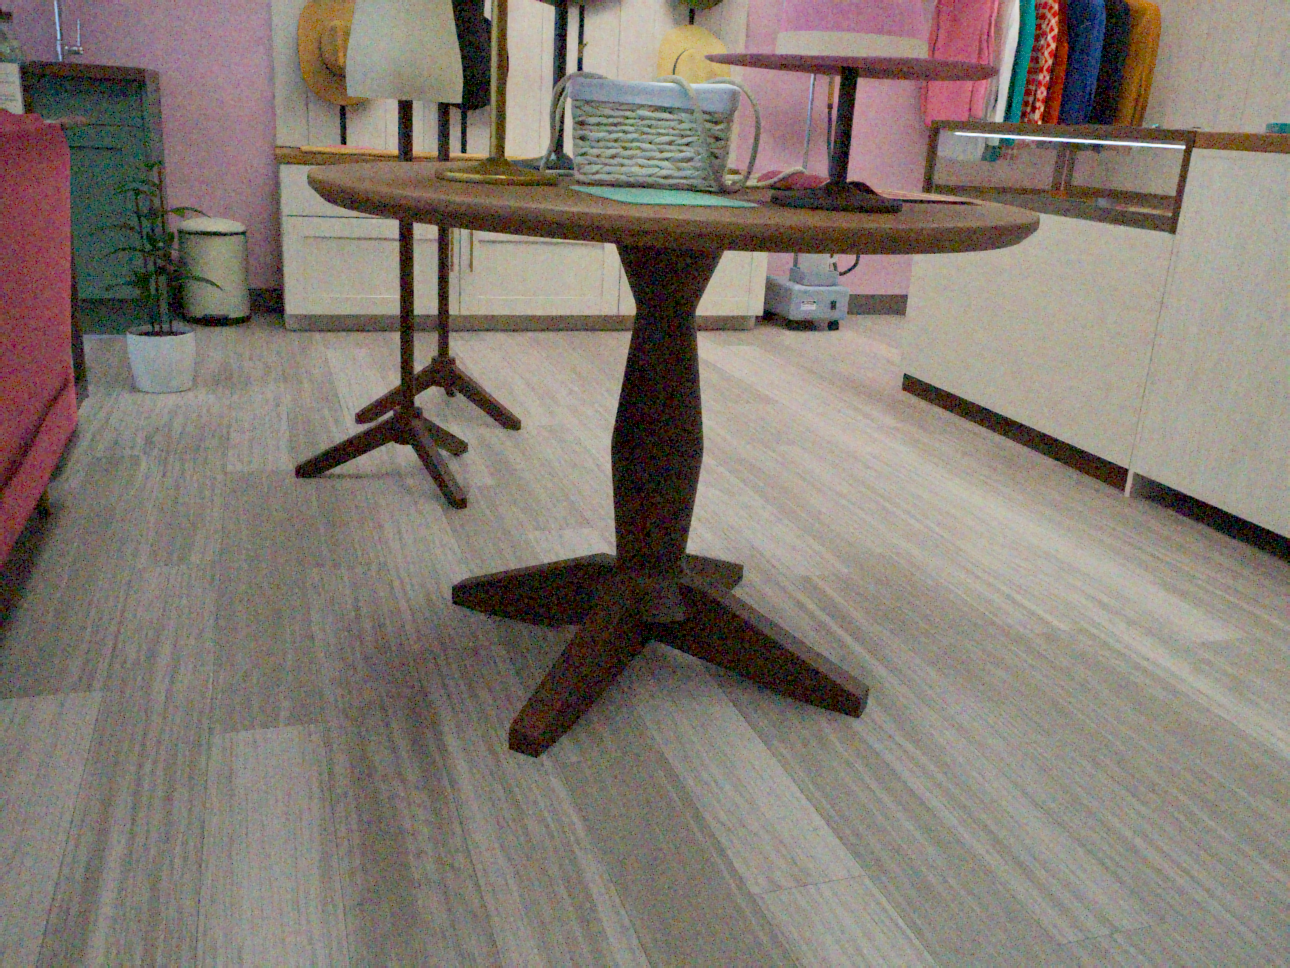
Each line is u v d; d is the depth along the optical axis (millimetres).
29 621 1885
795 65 1474
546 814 1454
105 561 2139
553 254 4496
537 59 4649
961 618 2120
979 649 1996
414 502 2555
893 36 1338
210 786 1469
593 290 4594
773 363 4269
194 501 2478
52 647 1804
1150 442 2830
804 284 4894
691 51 4728
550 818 1446
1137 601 2249
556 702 1611
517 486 2706
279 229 4561
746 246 1210
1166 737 1737
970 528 2608
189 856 1333
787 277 5129
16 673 1718
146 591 2023
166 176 4373
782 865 1382
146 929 1214
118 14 4157
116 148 3785
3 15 2466
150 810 1413
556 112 1700
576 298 4574
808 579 2258
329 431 3057
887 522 2614
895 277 5513
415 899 1284
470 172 1497
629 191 1480
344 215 4194
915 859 1409
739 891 1331
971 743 1686
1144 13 4974
